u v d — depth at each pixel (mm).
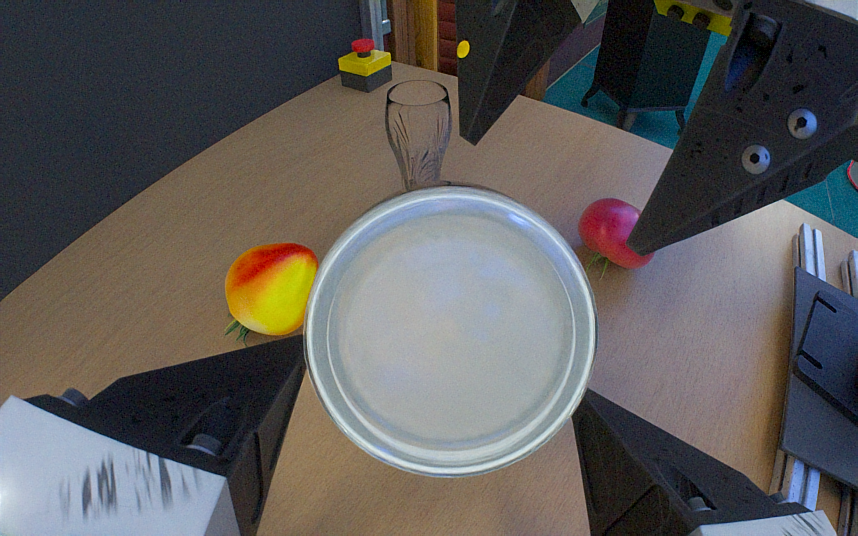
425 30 1140
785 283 388
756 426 286
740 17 65
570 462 287
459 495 276
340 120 637
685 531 61
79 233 478
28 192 396
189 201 517
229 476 54
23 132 363
